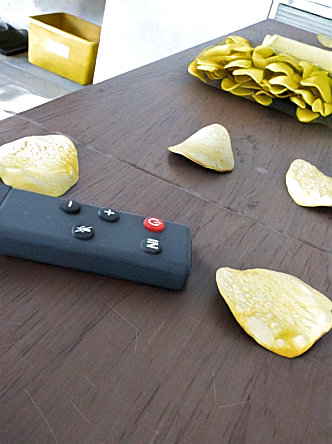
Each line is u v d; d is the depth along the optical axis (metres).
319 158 0.488
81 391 0.219
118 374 0.230
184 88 0.567
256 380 0.245
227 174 0.417
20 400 0.209
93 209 0.300
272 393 0.241
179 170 0.405
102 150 0.404
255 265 0.322
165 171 0.398
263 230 0.359
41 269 0.275
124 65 2.093
